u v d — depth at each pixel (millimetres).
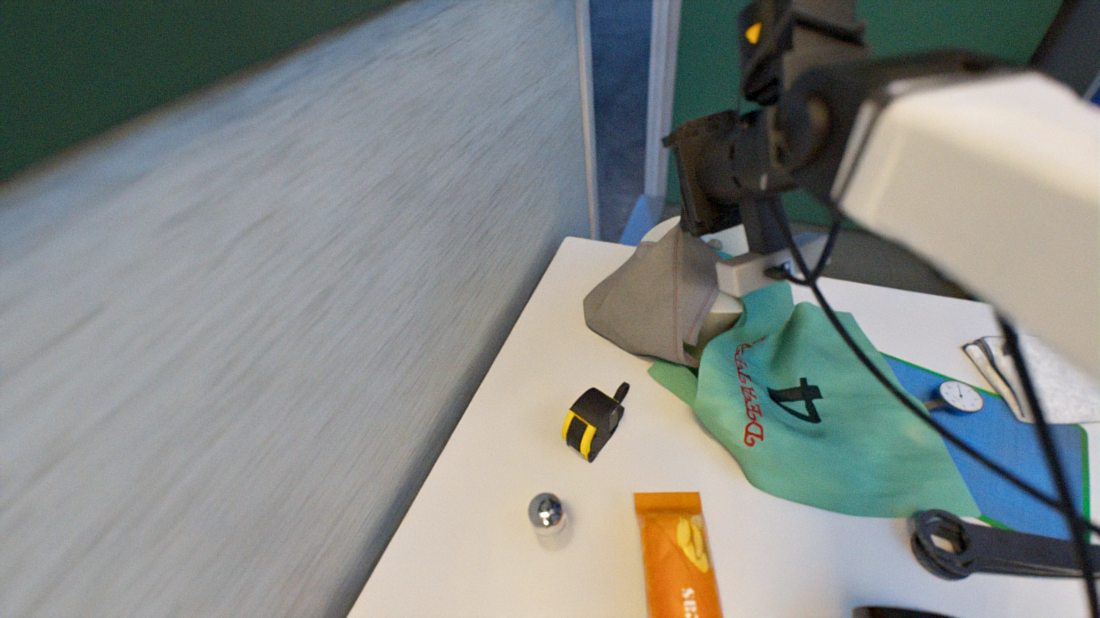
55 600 219
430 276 460
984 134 140
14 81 165
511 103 541
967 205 147
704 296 488
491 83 490
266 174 274
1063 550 361
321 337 342
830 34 238
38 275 190
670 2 1489
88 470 221
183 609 283
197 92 231
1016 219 133
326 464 375
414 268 433
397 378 443
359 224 355
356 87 324
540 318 647
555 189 737
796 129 215
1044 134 132
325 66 297
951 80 162
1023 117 138
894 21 1263
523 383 572
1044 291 128
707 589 343
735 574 400
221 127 245
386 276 397
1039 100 146
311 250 317
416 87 382
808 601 380
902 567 389
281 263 297
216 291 261
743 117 304
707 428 500
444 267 481
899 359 528
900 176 169
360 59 322
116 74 193
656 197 2079
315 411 352
